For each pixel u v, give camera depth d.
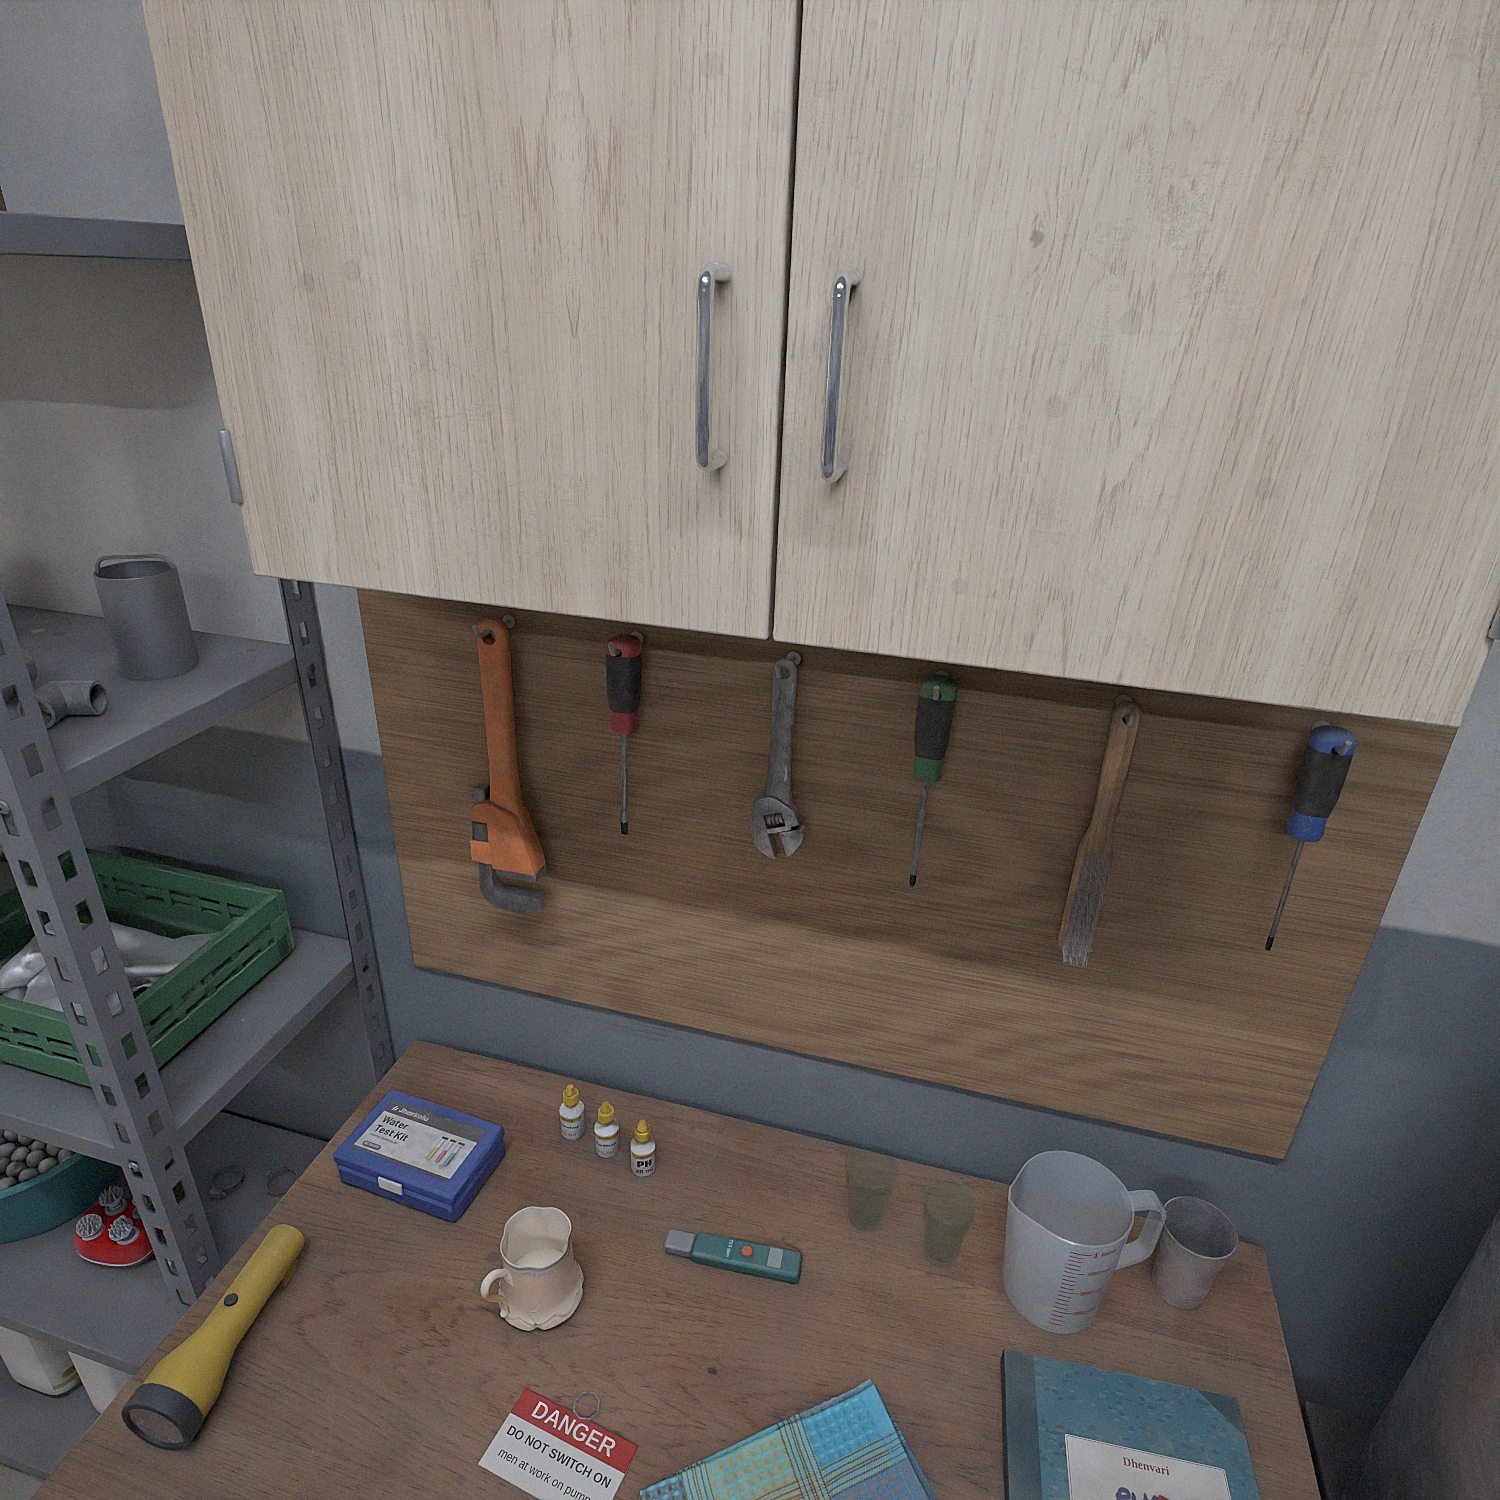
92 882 0.818
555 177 0.530
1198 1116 1.001
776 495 0.580
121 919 1.240
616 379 0.569
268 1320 0.927
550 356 0.574
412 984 1.263
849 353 0.528
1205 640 0.542
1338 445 0.484
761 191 0.506
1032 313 0.496
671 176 0.514
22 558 1.131
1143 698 0.832
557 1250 0.978
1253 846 0.861
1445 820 0.818
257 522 0.682
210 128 0.571
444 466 0.624
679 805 1.011
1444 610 0.502
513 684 1.003
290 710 1.118
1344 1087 0.954
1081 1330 0.947
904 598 0.578
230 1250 1.279
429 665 1.022
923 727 0.845
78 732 0.843
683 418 0.568
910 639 0.588
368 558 0.669
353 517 0.659
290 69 0.544
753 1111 1.192
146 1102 0.911
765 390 0.549
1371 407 0.473
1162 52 0.437
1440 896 0.847
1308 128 0.434
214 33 0.547
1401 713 0.530
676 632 0.926
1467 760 0.793
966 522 0.550
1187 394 0.492
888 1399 0.882
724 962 1.086
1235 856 0.870
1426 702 0.524
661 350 0.555
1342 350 0.466
